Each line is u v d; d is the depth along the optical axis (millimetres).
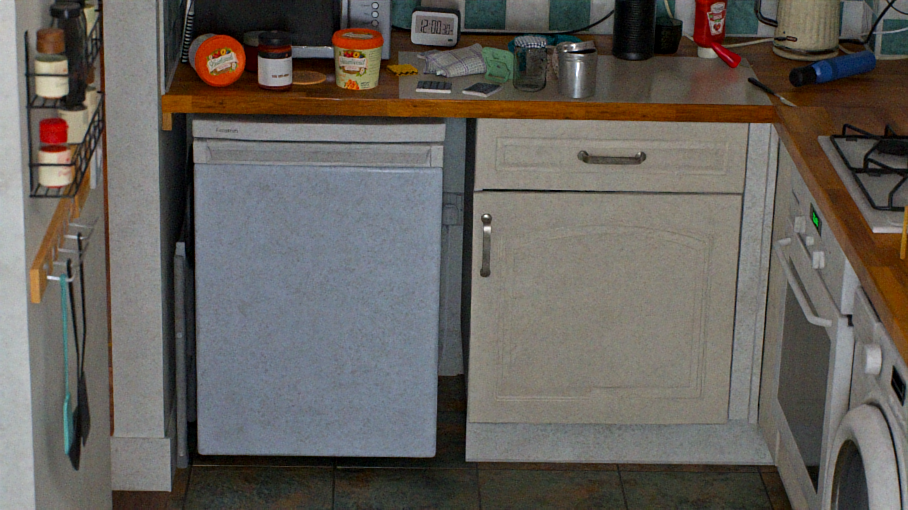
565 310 5137
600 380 5199
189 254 5107
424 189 5032
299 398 5195
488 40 5434
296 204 5034
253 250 5068
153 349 5031
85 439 3423
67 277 3467
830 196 4379
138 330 5014
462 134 5613
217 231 5050
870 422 3933
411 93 4977
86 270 3693
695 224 5076
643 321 5152
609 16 5485
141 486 5131
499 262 5095
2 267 3046
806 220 4571
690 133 5002
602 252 5092
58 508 3407
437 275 5104
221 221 5043
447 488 5196
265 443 5231
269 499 5117
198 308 5114
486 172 5019
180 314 5127
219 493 5138
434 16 5351
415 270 5097
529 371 5186
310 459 5321
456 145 5622
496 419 5224
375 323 5138
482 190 5353
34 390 3148
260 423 5214
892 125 4849
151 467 5116
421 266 5094
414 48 5344
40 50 3009
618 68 5223
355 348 5157
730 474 5308
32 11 3076
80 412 3337
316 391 5191
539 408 5218
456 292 5756
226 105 4926
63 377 3440
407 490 5180
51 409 3317
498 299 5126
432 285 5111
